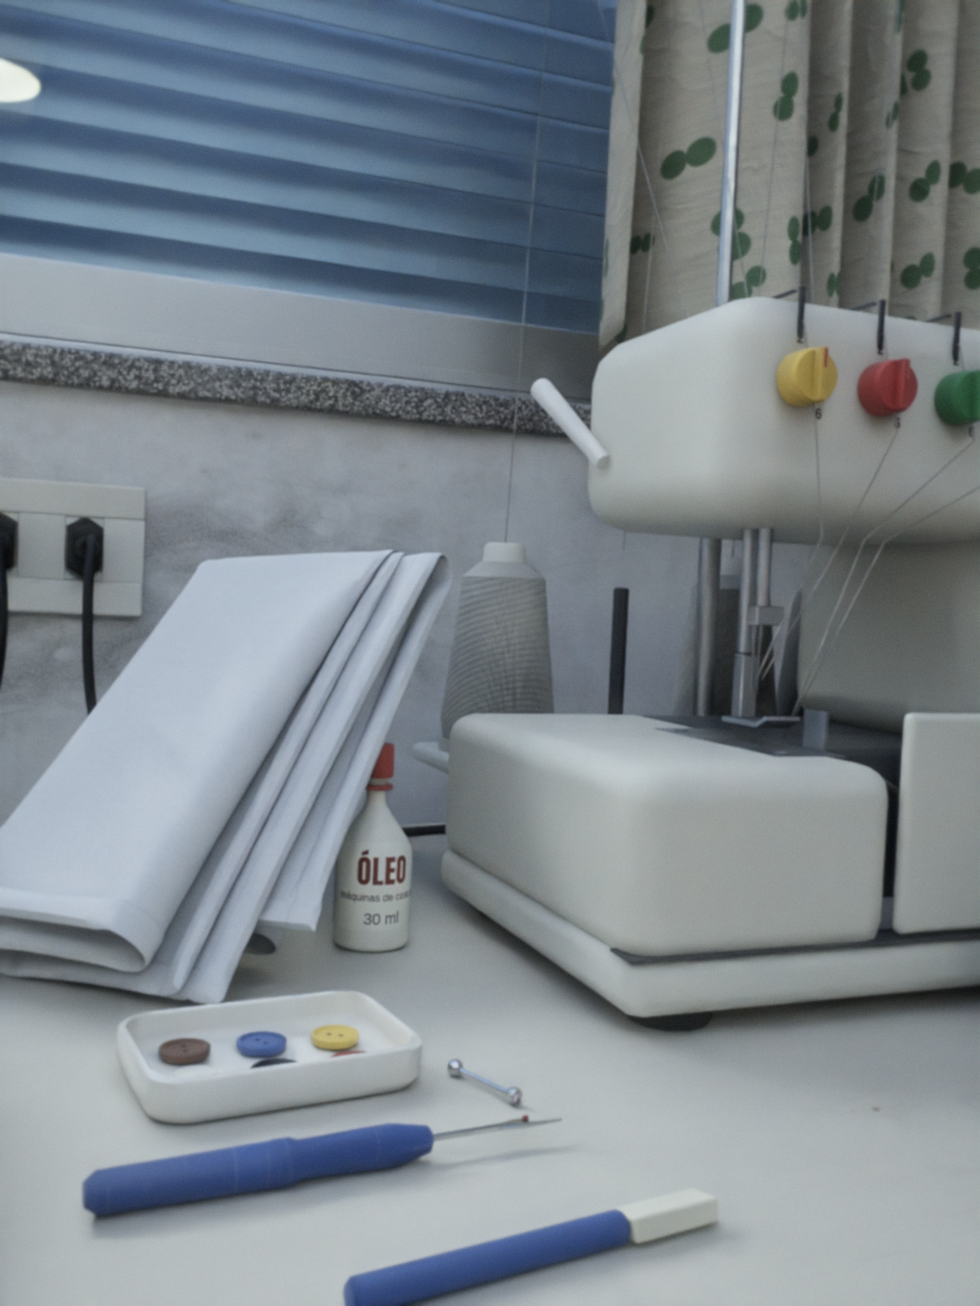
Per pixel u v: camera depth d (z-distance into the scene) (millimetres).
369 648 528
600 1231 282
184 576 782
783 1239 294
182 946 435
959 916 465
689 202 762
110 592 756
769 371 469
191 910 456
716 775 427
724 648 676
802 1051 420
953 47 776
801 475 475
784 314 471
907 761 453
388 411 813
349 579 554
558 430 859
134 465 767
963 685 541
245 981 468
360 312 879
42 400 745
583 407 865
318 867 460
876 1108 372
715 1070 399
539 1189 313
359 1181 313
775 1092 383
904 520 504
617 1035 428
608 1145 340
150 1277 265
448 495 844
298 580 574
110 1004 436
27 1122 338
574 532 881
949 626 550
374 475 824
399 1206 301
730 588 678
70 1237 280
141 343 795
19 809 486
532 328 928
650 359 526
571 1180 319
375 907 509
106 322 816
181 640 556
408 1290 257
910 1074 403
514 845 510
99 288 813
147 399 767
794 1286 273
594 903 440
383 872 509
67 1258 271
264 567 593
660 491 518
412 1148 319
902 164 797
